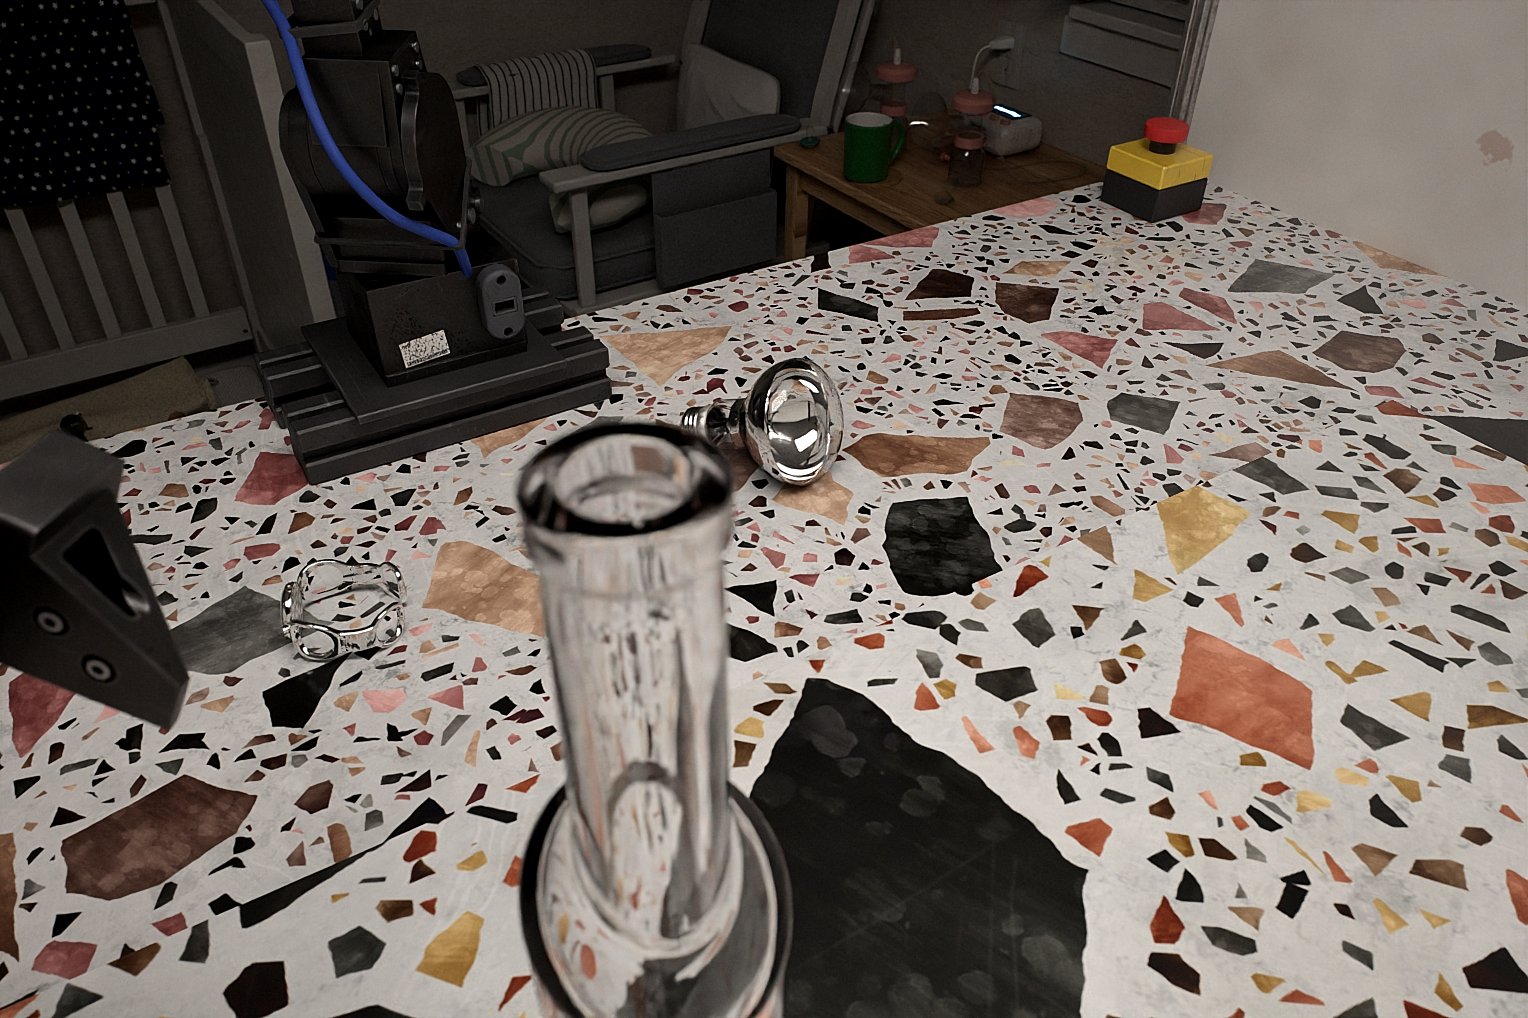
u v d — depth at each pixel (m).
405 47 0.620
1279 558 0.665
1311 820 0.513
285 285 1.930
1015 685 0.580
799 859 0.494
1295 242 1.036
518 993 0.443
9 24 1.906
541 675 0.583
